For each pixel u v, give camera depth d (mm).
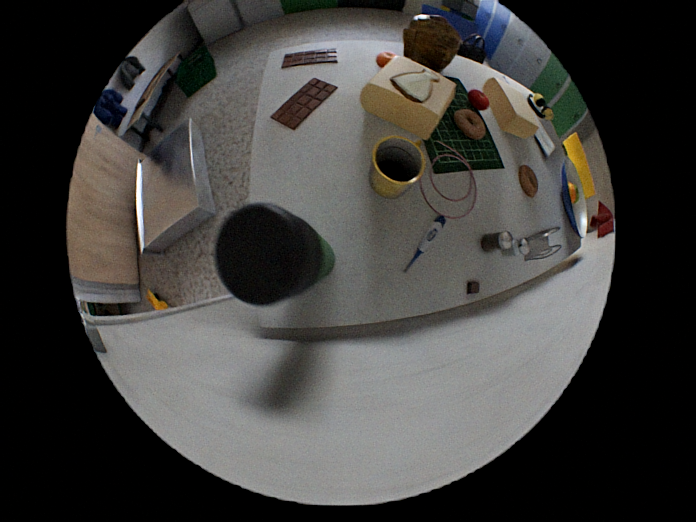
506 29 471
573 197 318
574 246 371
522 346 160
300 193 410
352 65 457
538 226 389
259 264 130
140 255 1143
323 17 1467
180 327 376
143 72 672
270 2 1132
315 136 426
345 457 77
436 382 175
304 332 439
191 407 101
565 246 375
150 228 933
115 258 806
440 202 402
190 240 1148
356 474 51
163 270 1124
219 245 133
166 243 1074
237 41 1456
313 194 409
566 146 555
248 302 129
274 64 468
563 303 179
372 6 1458
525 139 425
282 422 127
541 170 411
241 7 1026
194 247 1141
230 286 129
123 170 906
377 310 379
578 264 291
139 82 718
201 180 1084
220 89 1318
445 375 184
